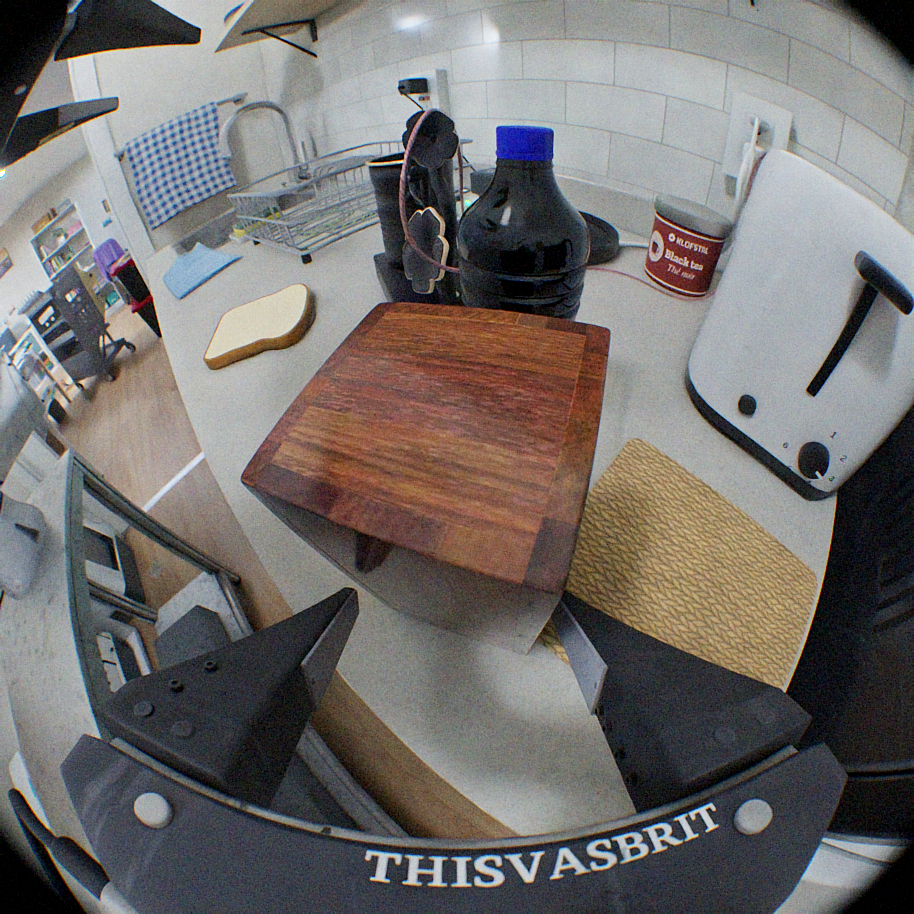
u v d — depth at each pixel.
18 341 1.865
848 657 0.095
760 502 0.177
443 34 0.307
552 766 0.115
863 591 0.114
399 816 0.630
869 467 0.165
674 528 0.173
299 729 0.059
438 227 0.192
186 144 0.555
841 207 0.066
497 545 0.054
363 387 0.079
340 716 0.816
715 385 0.193
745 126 0.181
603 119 0.315
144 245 0.700
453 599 0.078
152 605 0.990
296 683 0.063
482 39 0.291
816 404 0.135
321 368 0.086
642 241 0.402
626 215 0.405
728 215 0.298
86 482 0.490
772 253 0.116
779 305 0.127
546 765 0.116
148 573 1.068
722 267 0.350
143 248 0.704
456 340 0.085
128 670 0.720
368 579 0.104
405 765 0.730
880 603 0.091
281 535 0.190
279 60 0.505
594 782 0.107
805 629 0.126
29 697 0.151
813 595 0.133
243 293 0.383
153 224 0.644
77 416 1.790
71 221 1.882
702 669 0.058
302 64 0.488
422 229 0.210
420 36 0.325
